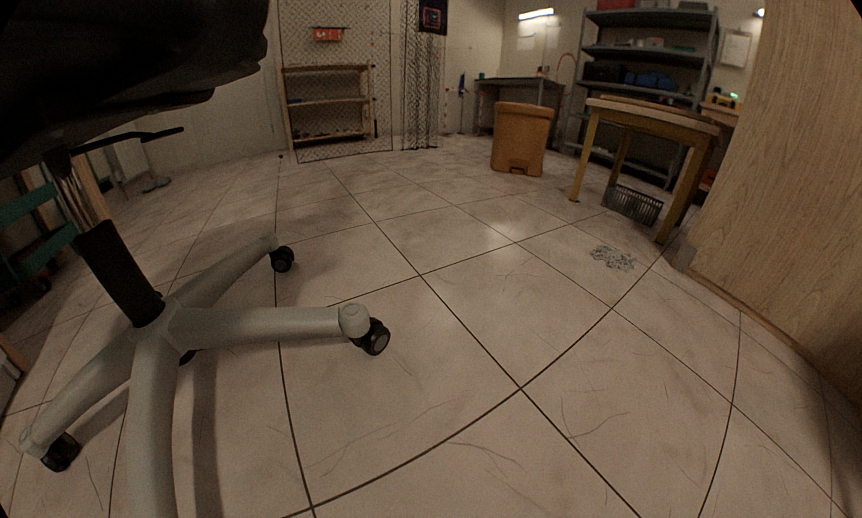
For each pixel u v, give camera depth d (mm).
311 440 246
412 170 1280
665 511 158
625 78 1526
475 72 2863
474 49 2652
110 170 997
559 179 1331
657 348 361
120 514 100
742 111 305
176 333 219
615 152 1973
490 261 578
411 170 1279
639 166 1704
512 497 205
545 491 207
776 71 195
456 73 2752
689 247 533
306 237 649
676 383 298
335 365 338
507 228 730
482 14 2386
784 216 287
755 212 351
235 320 248
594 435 254
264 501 179
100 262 138
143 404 141
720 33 861
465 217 782
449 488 215
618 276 547
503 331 405
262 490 188
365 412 284
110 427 174
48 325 252
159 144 1484
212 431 226
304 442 243
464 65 2732
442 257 585
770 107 243
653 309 447
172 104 195
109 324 318
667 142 1656
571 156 2308
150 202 1051
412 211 807
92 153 795
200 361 306
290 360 336
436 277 521
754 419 209
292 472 212
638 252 658
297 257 566
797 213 257
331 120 2365
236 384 289
